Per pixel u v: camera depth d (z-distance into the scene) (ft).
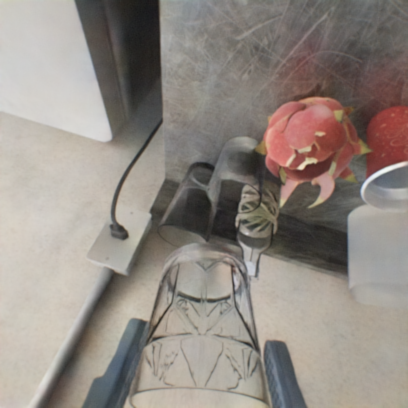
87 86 1.172
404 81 0.827
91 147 1.890
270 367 0.409
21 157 1.743
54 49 1.057
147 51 1.546
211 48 0.901
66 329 1.199
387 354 1.344
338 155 0.747
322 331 1.362
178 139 1.335
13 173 1.659
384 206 0.867
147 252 1.476
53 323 1.205
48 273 1.332
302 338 1.327
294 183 0.902
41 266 1.347
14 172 1.665
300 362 1.261
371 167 0.809
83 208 1.583
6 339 1.146
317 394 1.195
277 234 1.554
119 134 2.013
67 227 1.495
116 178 1.756
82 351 1.159
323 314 1.415
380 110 0.924
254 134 1.169
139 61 1.479
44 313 1.224
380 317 1.453
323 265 1.475
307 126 0.733
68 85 1.200
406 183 0.876
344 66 0.836
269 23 0.792
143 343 0.419
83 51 1.030
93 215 1.565
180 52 0.944
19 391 1.054
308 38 0.797
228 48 0.885
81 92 1.214
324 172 0.801
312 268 1.493
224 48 0.889
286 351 0.418
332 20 0.745
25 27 1.011
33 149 1.799
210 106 1.107
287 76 0.910
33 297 1.257
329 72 0.862
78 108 1.313
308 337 1.334
